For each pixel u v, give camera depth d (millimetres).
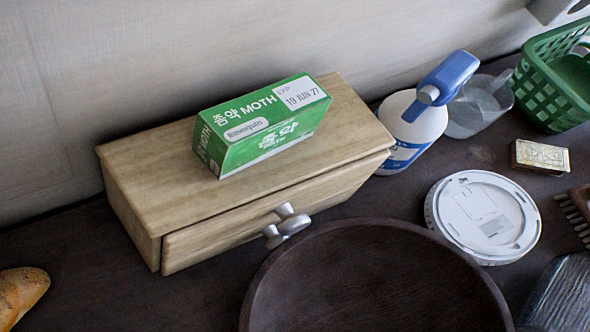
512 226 660
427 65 740
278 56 522
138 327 553
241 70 514
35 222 582
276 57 522
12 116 414
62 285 558
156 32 402
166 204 463
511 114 785
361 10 515
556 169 732
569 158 768
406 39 627
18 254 563
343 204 664
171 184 473
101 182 597
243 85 544
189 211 464
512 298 650
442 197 654
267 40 486
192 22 411
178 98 507
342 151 523
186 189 473
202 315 571
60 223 587
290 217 513
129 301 563
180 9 391
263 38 480
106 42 386
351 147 527
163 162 481
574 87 831
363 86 700
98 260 576
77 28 360
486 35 740
